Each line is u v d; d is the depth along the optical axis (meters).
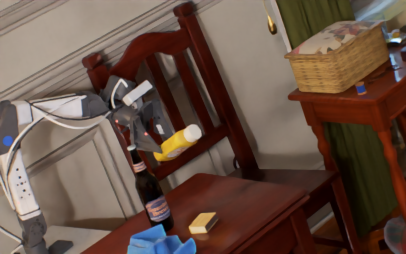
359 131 3.586
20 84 2.993
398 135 4.027
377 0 4.079
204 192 2.658
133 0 3.257
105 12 3.191
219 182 2.686
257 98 3.633
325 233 3.783
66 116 2.654
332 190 3.186
